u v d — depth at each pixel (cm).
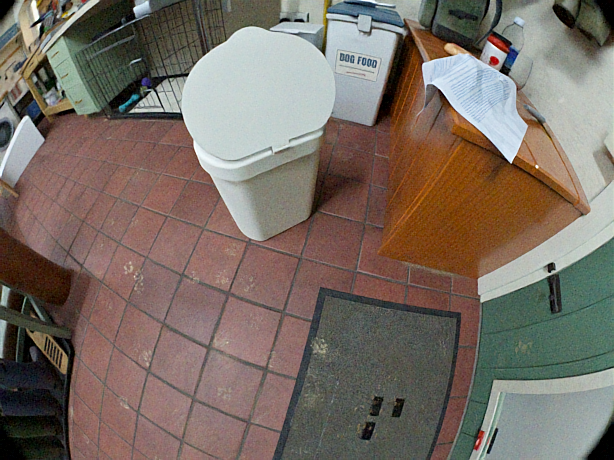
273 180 42.8
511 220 32.3
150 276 57.0
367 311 54.5
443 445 33.8
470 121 22.3
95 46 61.7
